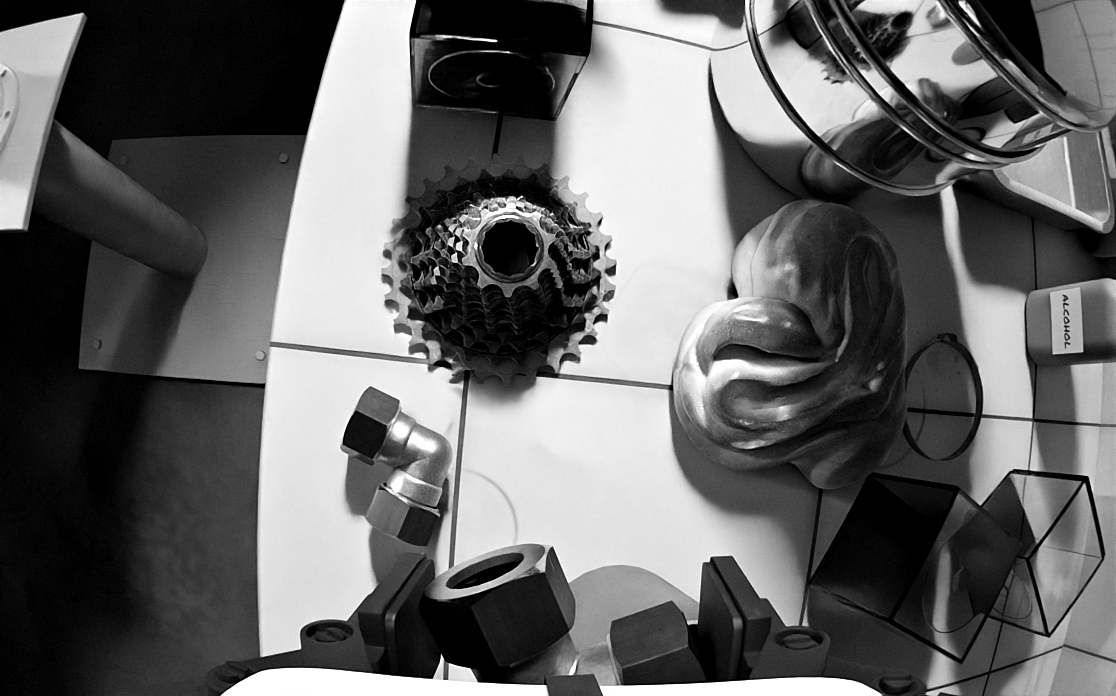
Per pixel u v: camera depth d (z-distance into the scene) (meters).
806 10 0.242
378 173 0.309
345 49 0.307
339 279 0.302
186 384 1.027
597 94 0.335
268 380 0.293
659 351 0.335
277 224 1.068
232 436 1.042
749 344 0.301
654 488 0.330
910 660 0.363
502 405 0.316
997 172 0.339
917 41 0.198
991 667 0.382
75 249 0.978
